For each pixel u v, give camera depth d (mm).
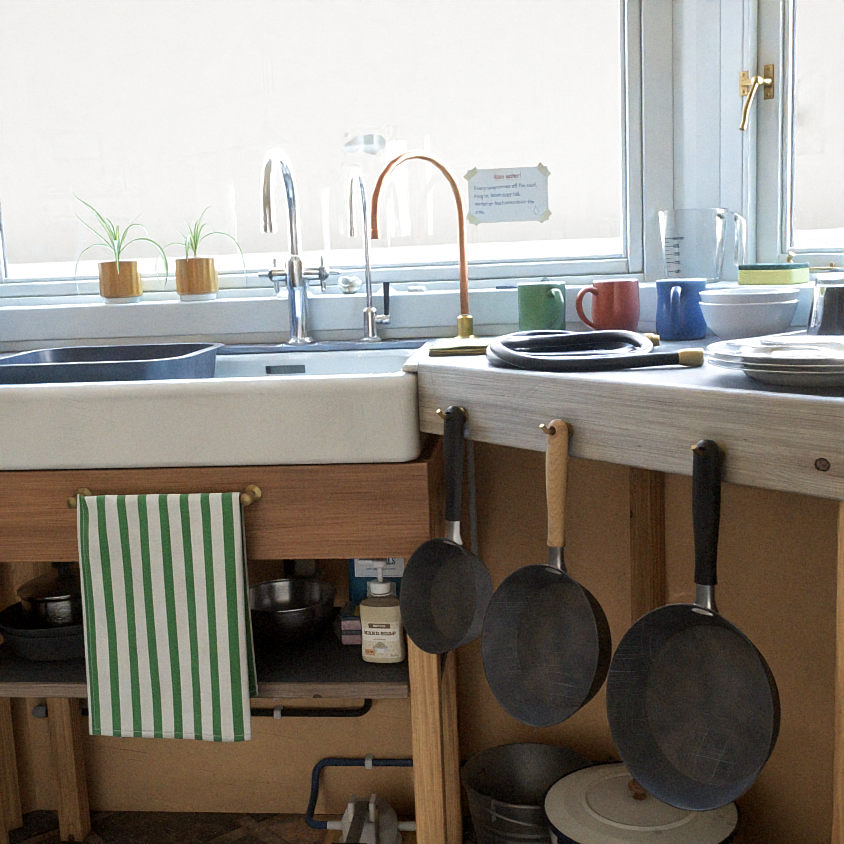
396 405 1584
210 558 1599
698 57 1931
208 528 1594
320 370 1964
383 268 2114
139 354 1964
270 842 2117
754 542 1832
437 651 1510
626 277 2044
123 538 1615
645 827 1586
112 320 2073
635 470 1950
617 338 1579
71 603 1844
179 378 1720
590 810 1639
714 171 1937
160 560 1609
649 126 1995
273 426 1608
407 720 2159
